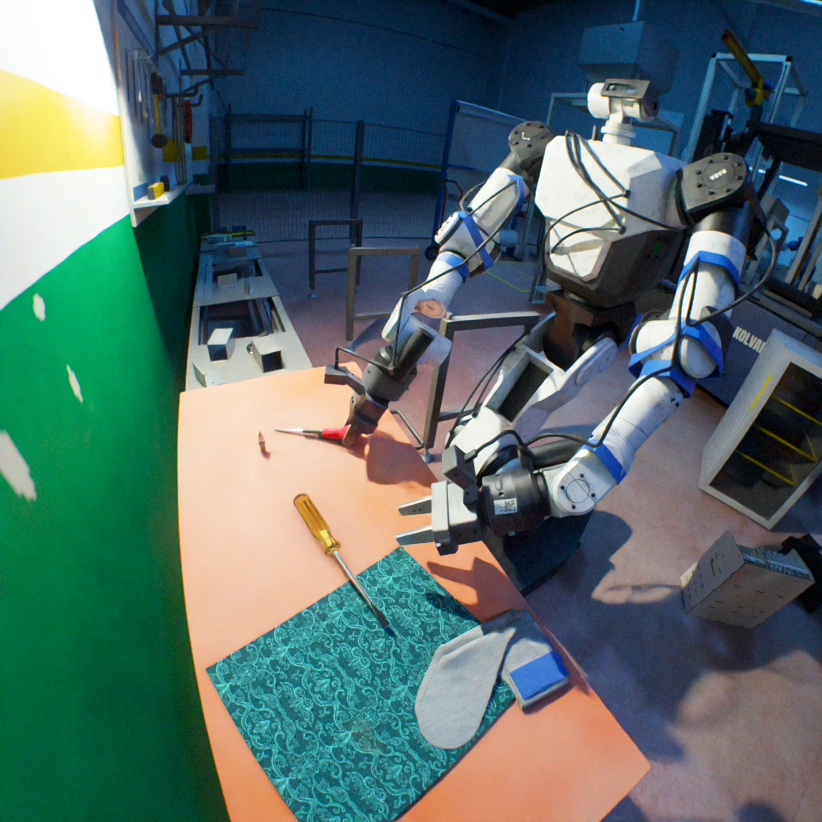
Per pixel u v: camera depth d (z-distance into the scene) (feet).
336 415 2.812
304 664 1.384
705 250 1.420
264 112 32.587
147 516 2.453
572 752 1.184
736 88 14.248
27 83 0.941
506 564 3.531
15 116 0.907
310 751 1.100
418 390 6.832
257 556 1.782
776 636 3.357
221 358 4.407
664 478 5.711
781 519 5.128
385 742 1.175
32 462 1.085
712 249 1.394
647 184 1.561
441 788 1.058
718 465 5.177
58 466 1.297
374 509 2.160
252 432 2.527
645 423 1.519
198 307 5.694
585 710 1.336
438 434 5.904
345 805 0.958
